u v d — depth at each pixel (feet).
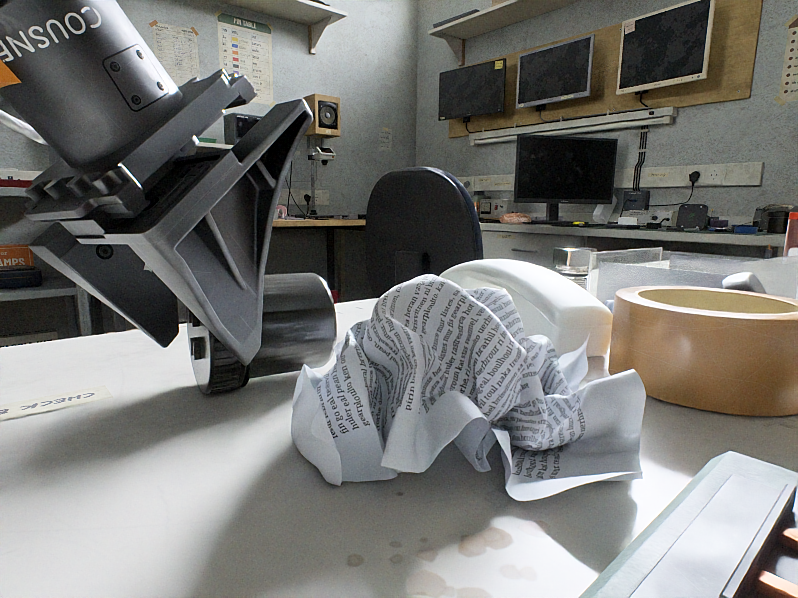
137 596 0.417
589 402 0.630
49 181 0.693
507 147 9.720
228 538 0.491
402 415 0.543
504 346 0.626
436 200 4.624
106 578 0.436
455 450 0.675
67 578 0.436
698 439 0.717
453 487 0.586
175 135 0.657
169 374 0.961
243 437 0.705
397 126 11.274
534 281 1.161
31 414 0.771
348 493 0.571
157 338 0.895
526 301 1.132
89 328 6.629
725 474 0.407
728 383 0.792
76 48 0.585
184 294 0.659
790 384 0.785
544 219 8.595
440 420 0.563
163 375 0.955
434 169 4.638
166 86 0.683
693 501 0.368
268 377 0.952
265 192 0.750
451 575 0.445
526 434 0.628
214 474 0.607
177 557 0.463
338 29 9.987
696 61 6.546
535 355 0.723
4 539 0.485
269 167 0.755
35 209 0.683
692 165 7.171
